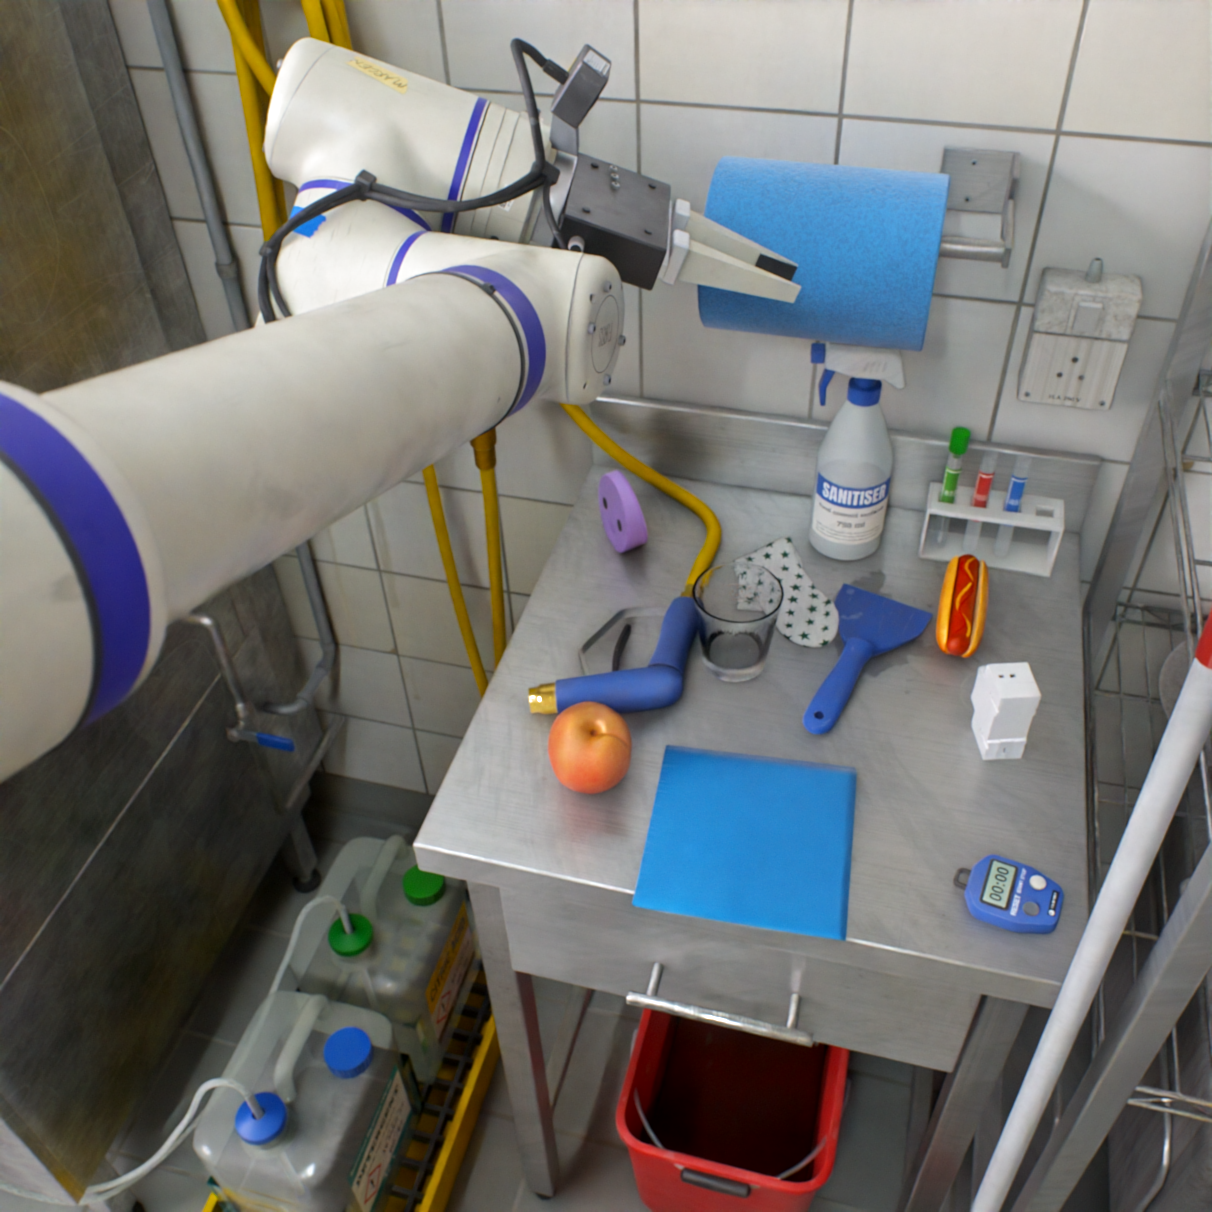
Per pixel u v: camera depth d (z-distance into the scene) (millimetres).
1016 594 1271
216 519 444
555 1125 1765
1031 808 1064
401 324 594
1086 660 1369
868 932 977
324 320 562
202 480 438
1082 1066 1741
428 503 1609
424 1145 1738
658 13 1103
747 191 1007
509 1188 1700
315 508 513
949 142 1112
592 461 1459
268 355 507
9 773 370
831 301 1010
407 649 1830
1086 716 1306
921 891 1004
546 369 732
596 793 1091
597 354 787
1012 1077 1732
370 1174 1507
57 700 365
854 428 1217
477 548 1642
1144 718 1525
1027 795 1075
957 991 992
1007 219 1043
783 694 1175
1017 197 1129
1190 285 1126
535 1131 1515
